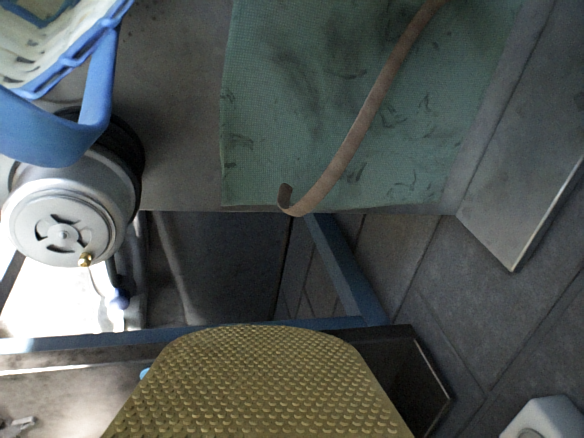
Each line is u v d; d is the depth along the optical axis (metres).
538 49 0.397
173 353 0.183
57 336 0.529
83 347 0.522
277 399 0.145
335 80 0.373
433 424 0.557
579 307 0.380
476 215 0.476
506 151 0.434
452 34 0.373
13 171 0.284
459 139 0.445
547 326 0.419
